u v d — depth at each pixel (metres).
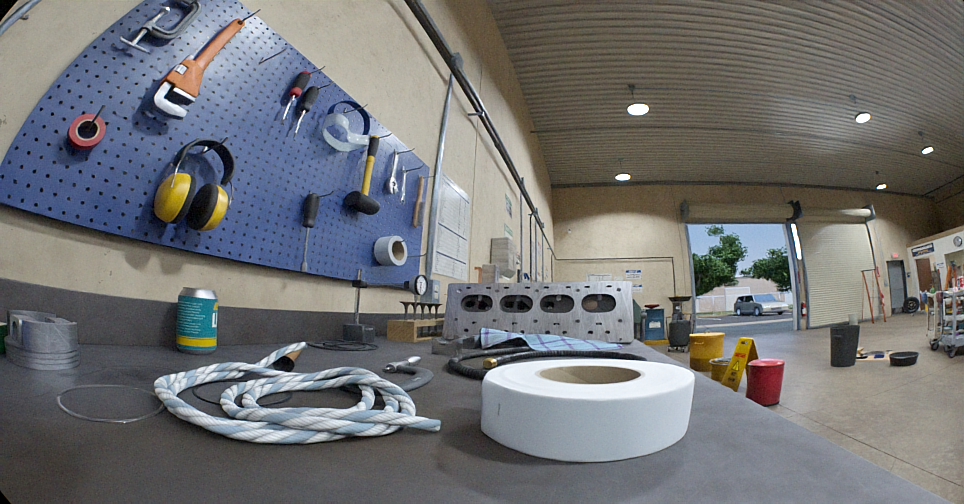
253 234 0.550
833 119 3.641
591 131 5.787
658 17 2.628
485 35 2.515
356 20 0.778
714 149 5.940
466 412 0.256
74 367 0.127
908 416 0.614
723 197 7.416
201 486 0.071
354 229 0.880
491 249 2.378
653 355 0.564
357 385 0.297
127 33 0.169
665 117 5.003
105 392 0.118
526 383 0.203
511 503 0.106
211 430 0.124
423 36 1.279
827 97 3.097
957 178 2.993
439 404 0.278
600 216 8.150
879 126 3.147
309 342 0.626
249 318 0.517
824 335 4.463
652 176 7.723
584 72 4.047
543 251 5.622
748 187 7.271
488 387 0.208
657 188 7.942
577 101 4.824
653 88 4.103
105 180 0.258
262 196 0.568
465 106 1.920
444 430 0.208
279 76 0.545
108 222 0.263
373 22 0.871
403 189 1.111
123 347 0.256
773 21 2.015
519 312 0.913
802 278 6.320
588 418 0.156
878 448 0.533
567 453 0.153
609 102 4.796
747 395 1.848
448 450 0.170
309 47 0.629
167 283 0.380
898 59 1.324
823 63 2.381
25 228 0.131
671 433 0.157
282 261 0.625
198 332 0.342
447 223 1.606
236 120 0.472
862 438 0.701
